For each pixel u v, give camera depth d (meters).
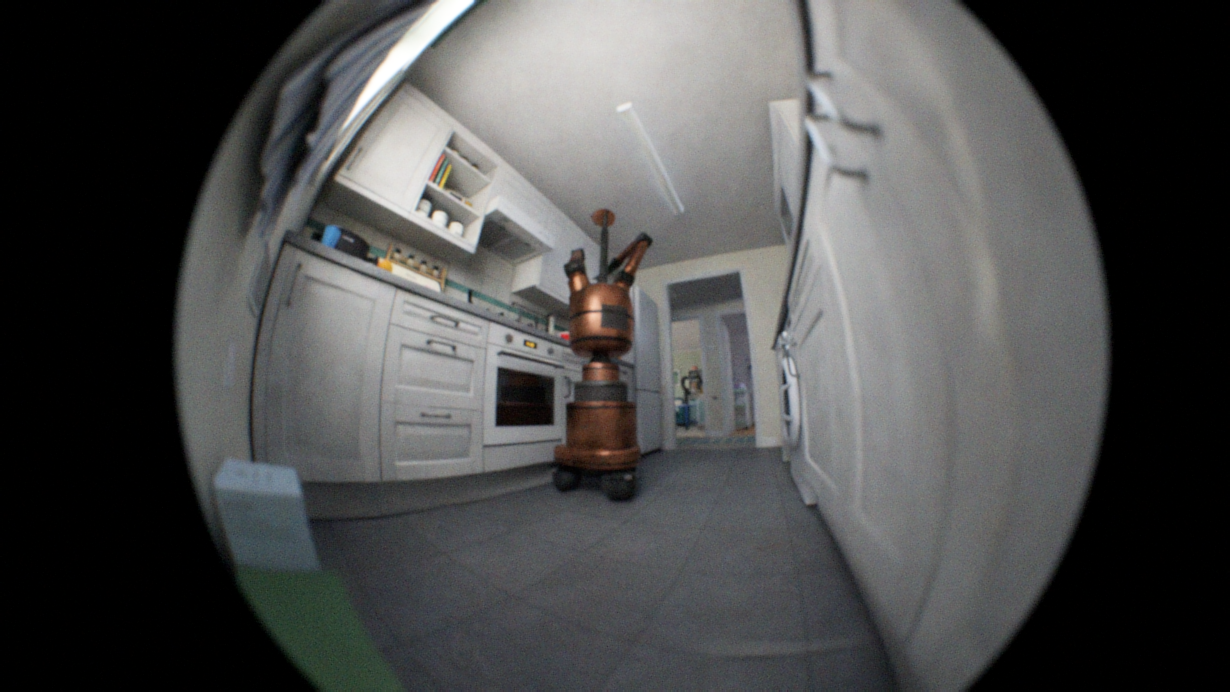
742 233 2.915
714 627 0.367
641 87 1.303
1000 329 0.083
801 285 0.792
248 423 0.213
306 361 0.465
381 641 0.154
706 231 2.909
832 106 0.188
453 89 1.048
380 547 0.457
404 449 0.783
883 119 0.149
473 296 1.785
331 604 0.080
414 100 0.880
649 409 2.898
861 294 0.345
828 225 0.430
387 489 0.713
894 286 0.240
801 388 0.983
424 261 1.367
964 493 0.105
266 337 0.316
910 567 0.151
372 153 0.756
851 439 0.424
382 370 0.753
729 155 1.859
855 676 0.134
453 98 1.115
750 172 2.018
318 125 0.106
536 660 0.263
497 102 1.259
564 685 0.215
